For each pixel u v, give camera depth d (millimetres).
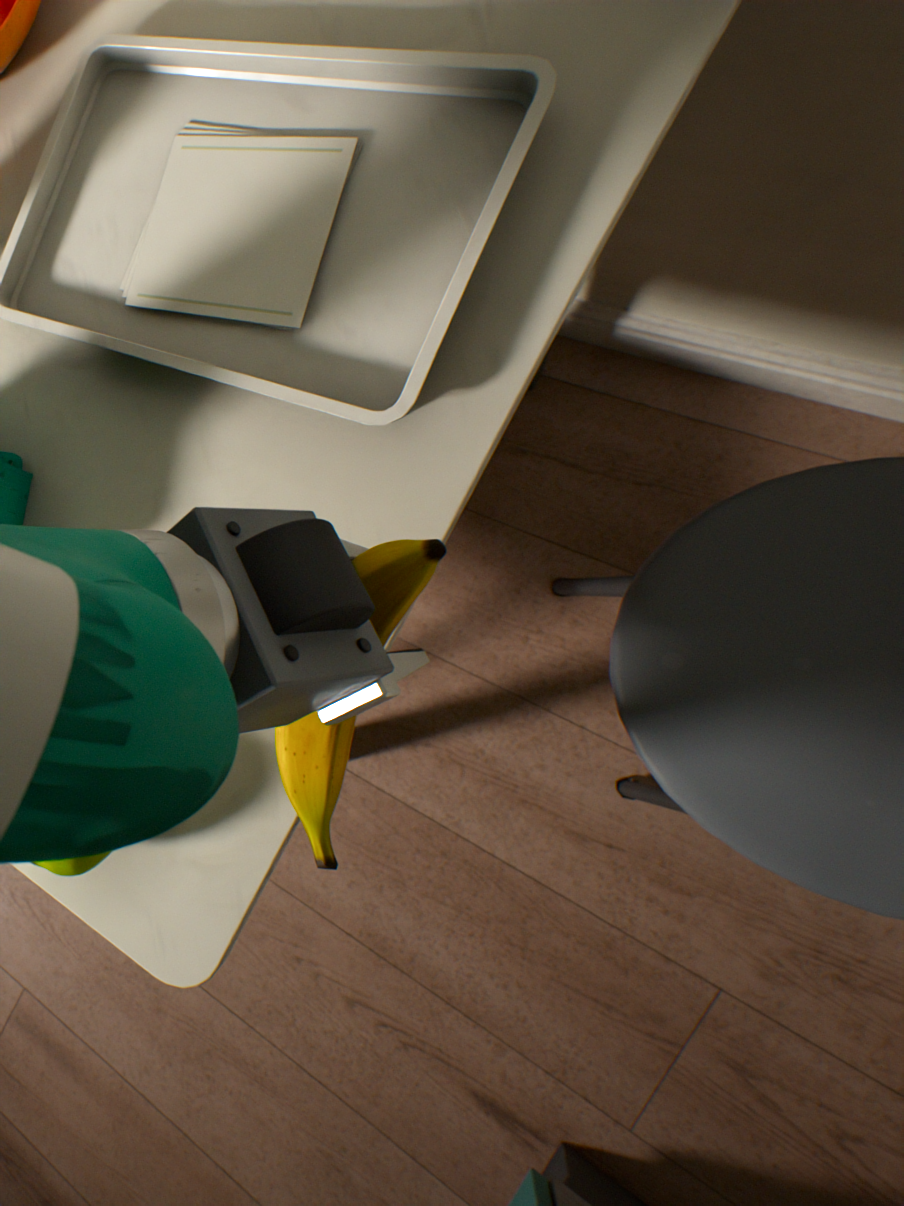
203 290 529
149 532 299
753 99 584
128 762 197
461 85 465
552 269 439
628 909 965
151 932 507
